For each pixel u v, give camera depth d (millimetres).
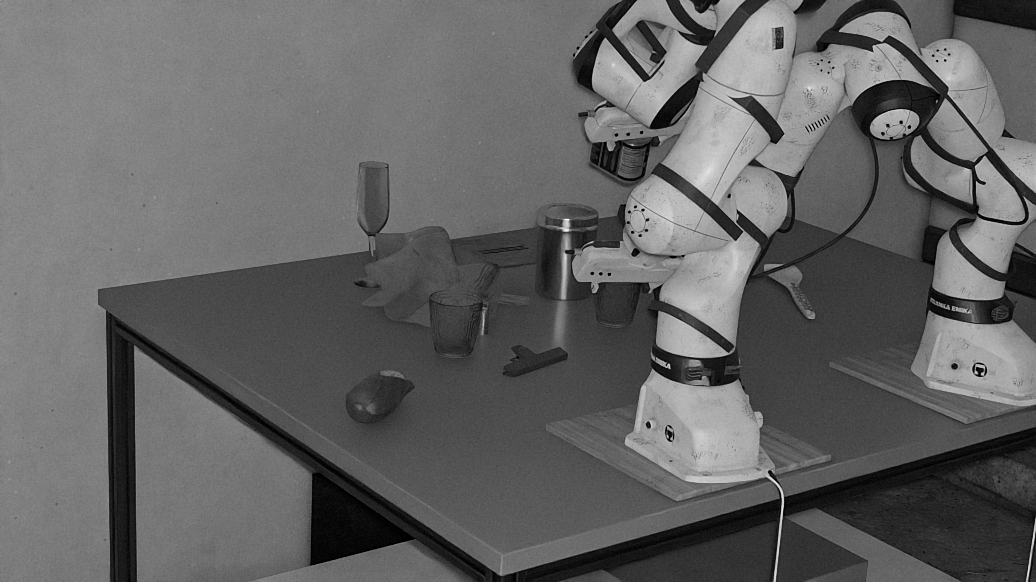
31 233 3047
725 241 2366
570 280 3096
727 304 2385
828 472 2451
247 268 3193
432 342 2858
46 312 3104
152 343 2900
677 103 2632
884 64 2433
